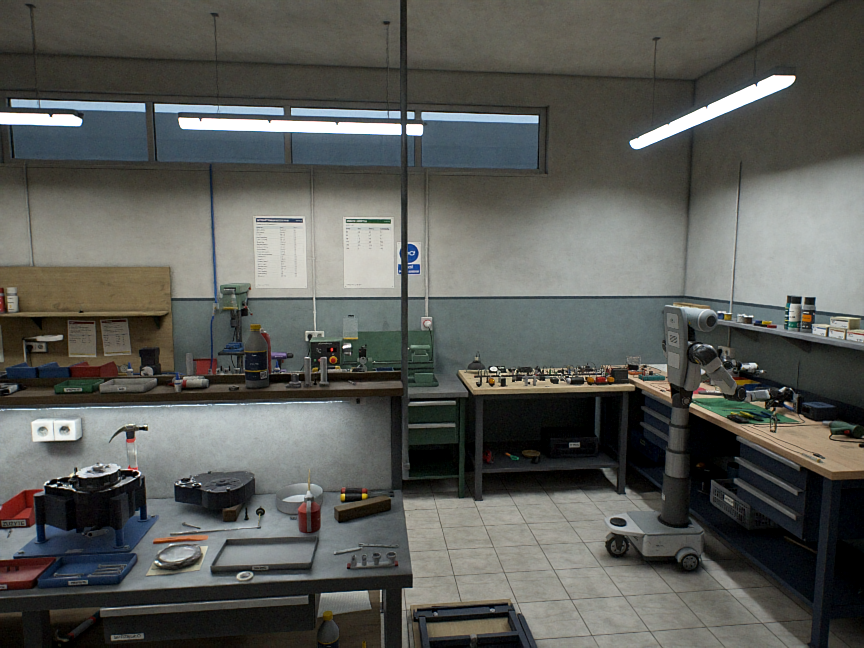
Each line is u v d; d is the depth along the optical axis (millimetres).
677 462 3434
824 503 2625
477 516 4090
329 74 4596
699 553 3402
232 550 1833
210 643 2403
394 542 1893
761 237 4112
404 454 2292
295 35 3968
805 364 3705
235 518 2040
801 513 2769
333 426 2277
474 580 3272
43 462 2169
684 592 3159
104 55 4366
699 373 3327
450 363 4973
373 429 2297
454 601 3070
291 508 2095
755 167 4168
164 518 2065
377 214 4762
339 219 4732
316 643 2404
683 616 2946
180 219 4594
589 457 4626
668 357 3491
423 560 3489
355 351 4721
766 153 4051
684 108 4950
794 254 3792
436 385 4450
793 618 2931
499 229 4889
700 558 3346
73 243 4525
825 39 3516
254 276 4708
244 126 3691
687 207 5052
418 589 3181
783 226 3891
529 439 5132
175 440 2215
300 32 3915
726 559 3510
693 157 4969
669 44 4117
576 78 4818
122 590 1617
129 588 1625
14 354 4535
